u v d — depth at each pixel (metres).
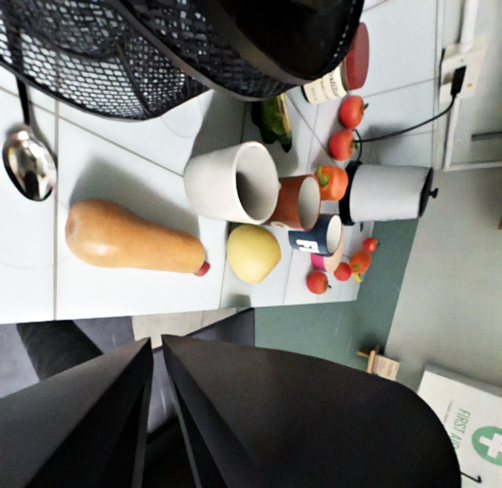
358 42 0.338
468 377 0.851
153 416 0.291
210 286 0.347
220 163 0.231
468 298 0.851
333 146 0.517
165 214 0.267
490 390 0.761
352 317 1.109
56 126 0.182
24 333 0.648
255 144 0.235
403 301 0.977
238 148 0.222
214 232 0.330
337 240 0.489
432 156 0.795
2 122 0.161
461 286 0.862
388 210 0.613
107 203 0.186
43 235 0.190
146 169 0.241
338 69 0.358
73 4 0.175
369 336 1.065
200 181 0.252
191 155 0.276
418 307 0.946
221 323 0.353
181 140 0.263
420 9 0.392
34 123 0.172
